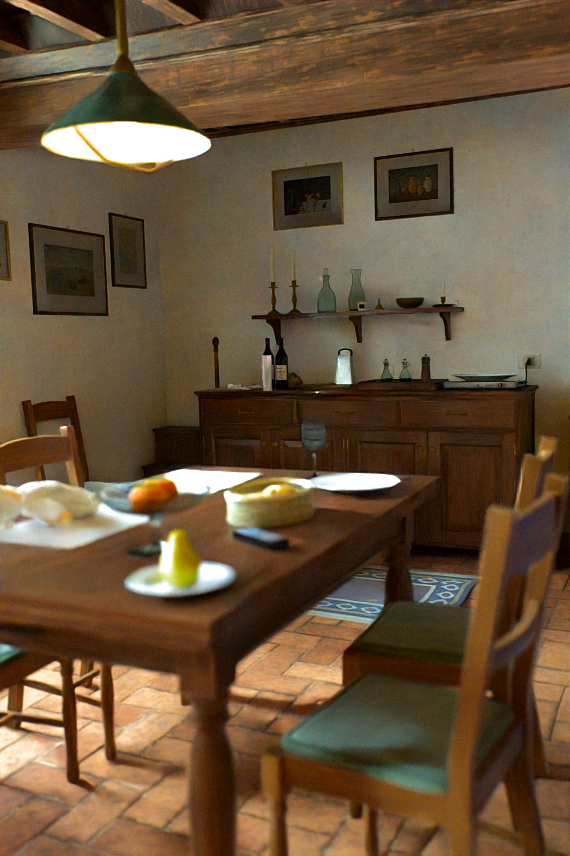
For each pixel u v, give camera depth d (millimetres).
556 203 4327
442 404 4213
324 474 2636
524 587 2188
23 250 4282
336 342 4939
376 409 4369
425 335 4701
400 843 1951
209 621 1280
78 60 3389
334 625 3450
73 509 2023
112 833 2025
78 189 4667
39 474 4263
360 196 4782
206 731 1438
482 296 4541
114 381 4995
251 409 4692
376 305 4808
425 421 4260
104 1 3174
